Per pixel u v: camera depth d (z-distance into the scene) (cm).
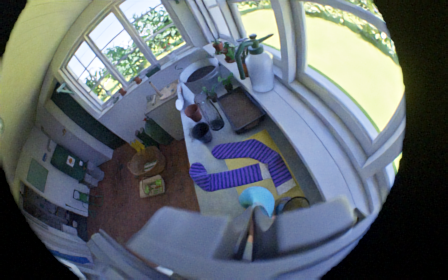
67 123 157.4
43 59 54.2
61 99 136.9
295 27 27.5
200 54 141.9
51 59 74.7
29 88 47.8
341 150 20.9
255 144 48.2
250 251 21.6
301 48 31.0
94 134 210.2
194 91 87.3
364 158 11.8
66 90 107.6
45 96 98.0
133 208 134.7
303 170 32.5
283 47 34.9
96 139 219.7
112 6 80.5
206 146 59.5
